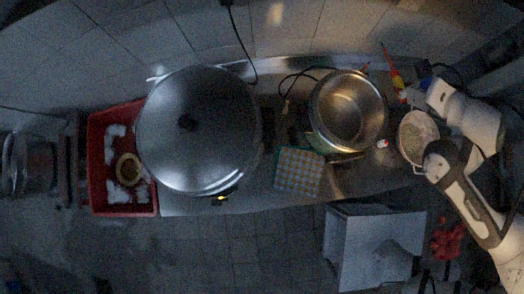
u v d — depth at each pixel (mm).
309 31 545
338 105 648
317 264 1243
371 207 1124
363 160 698
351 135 639
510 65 721
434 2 343
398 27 497
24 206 1269
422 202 1267
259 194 691
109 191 845
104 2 271
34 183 494
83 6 247
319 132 516
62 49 335
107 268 1233
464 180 250
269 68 728
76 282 1209
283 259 1247
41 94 472
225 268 1243
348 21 493
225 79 468
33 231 1245
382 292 1211
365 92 560
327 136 503
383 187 689
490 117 217
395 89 472
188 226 1268
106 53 450
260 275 1238
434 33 490
